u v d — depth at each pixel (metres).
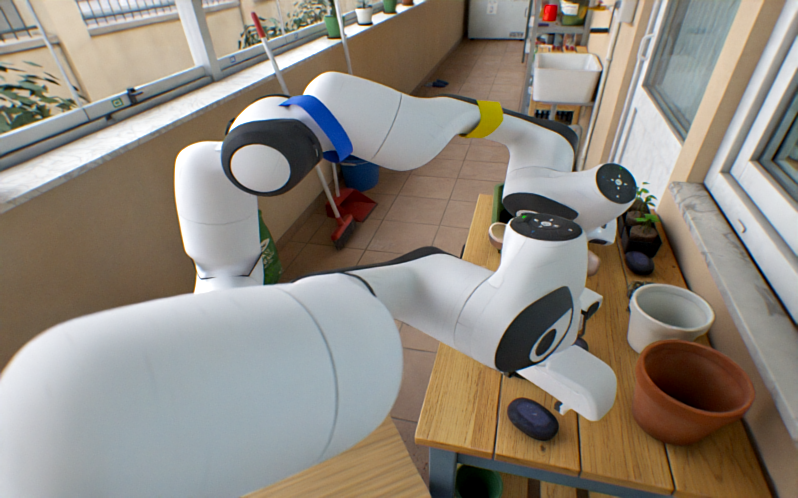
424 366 1.730
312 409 0.197
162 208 1.555
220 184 0.600
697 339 0.833
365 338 0.232
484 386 0.757
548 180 0.647
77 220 1.253
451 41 6.661
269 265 2.065
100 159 1.196
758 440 0.662
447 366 0.795
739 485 0.609
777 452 0.617
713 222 0.923
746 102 0.917
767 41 0.869
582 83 2.482
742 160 0.937
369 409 0.229
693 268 0.968
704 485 0.611
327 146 0.581
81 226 1.268
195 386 0.166
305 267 2.291
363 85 0.559
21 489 0.146
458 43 7.285
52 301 1.215
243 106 1.925
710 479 0.617
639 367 0.638
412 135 0.573
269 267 2.071
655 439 0.669
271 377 0.186
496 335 0.392
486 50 6.845
